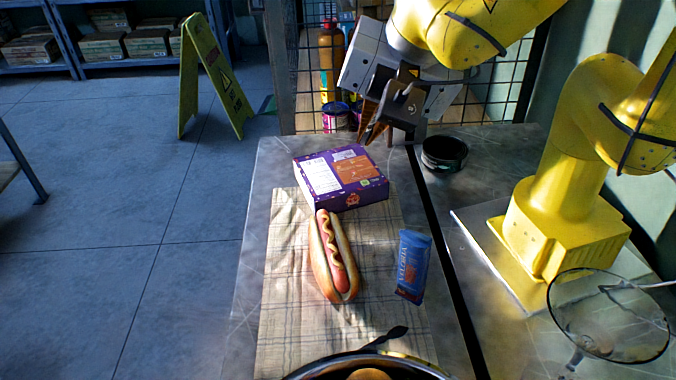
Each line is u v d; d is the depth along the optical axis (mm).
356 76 507
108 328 1428
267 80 2879
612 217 562
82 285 1571
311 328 537
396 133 834
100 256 1681
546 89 951
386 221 685
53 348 1373
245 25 3294
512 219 602
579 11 809
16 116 2585
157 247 1713
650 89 352
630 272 584
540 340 518
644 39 647
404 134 837
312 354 510
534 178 629
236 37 3045
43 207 1918
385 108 436
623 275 580
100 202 1937
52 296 1534
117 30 3032
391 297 571
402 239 504
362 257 626
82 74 2920
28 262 1663
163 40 2859
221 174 2079
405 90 414
